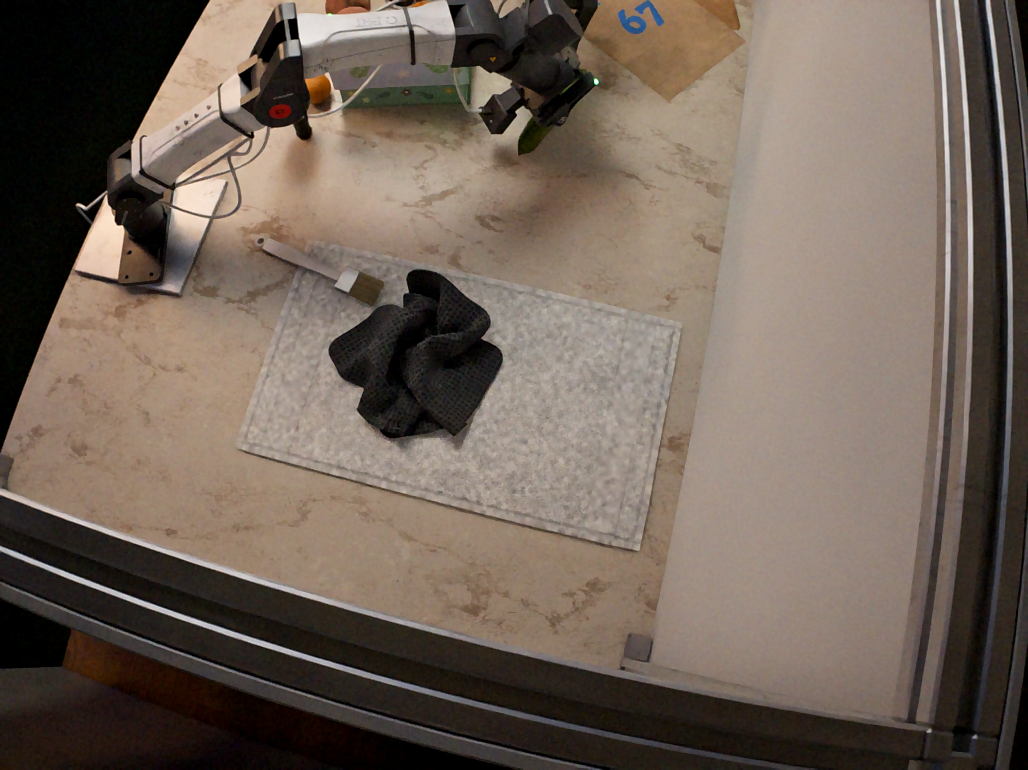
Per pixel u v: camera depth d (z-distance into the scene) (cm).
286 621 22.8
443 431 98.4
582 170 110.4
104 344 101.3
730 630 58.8
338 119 112.4
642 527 95.4
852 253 50.3
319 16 80.8
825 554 43.2
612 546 95.1
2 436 181.9
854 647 35.9
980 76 29.8
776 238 74.5
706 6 120.6
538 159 110.8
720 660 59.2
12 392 185.5
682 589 80.8
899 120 45.0
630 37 118.1
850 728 22.1
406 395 99.0
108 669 165.9
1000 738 22.0
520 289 104.2
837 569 40.9
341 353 100.8
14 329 190.7
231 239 106.2
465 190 109.0
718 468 78.1
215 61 115.8
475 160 110.5
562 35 88.4
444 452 97.6
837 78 61.7
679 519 92.8
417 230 107.0
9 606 169.3
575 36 88.9
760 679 48.5
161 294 103.6
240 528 94.5
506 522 95.6
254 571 93.0
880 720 22.5
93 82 221.5
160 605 23.3
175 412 98.7
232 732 163.1
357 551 94.2
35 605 22.6
